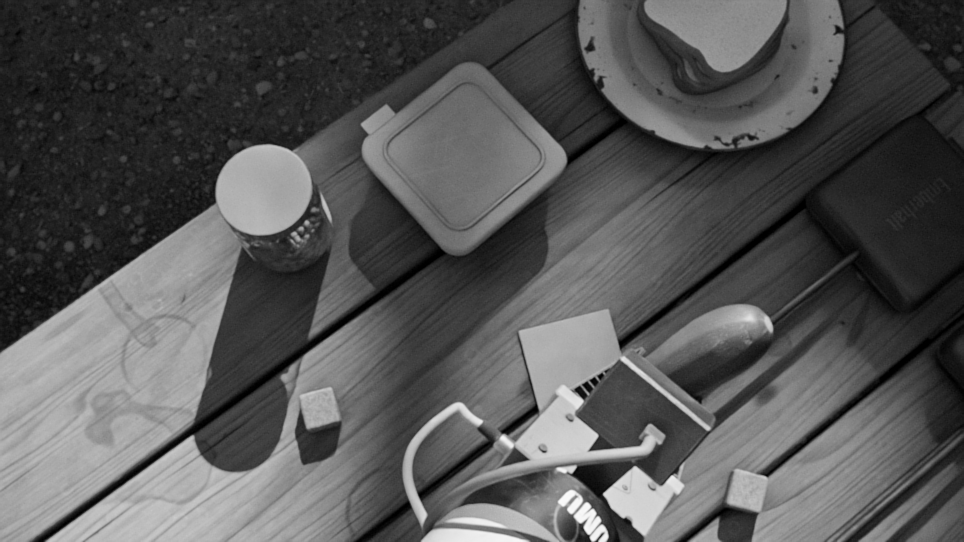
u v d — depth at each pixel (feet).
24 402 3.069
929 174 3.097
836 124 3.291
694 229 3.205
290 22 6.059
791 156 3.264
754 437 3.049
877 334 3.125
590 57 3.278
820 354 3.110
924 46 6.029
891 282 3.025
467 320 3.133
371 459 3.032
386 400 3.074
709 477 3.021
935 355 3.109
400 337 3.120
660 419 2.006
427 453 3.036
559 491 2.045
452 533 1.929
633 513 2.235
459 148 3.080
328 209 3.218
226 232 3.199
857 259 3.087
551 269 3.173
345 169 3.250
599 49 3.293
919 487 3.014
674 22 3.178
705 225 3.208
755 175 3.248
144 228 5.751
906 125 3.139
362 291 3.155
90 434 3.047
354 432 3.051
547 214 3.215
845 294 3.155
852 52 3.352
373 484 3.014
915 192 3.082
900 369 3.110
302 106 5.936
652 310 3.143
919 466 2.980
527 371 3.096
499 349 3.112
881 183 3.088
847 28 3.373
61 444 3.039
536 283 3.162
